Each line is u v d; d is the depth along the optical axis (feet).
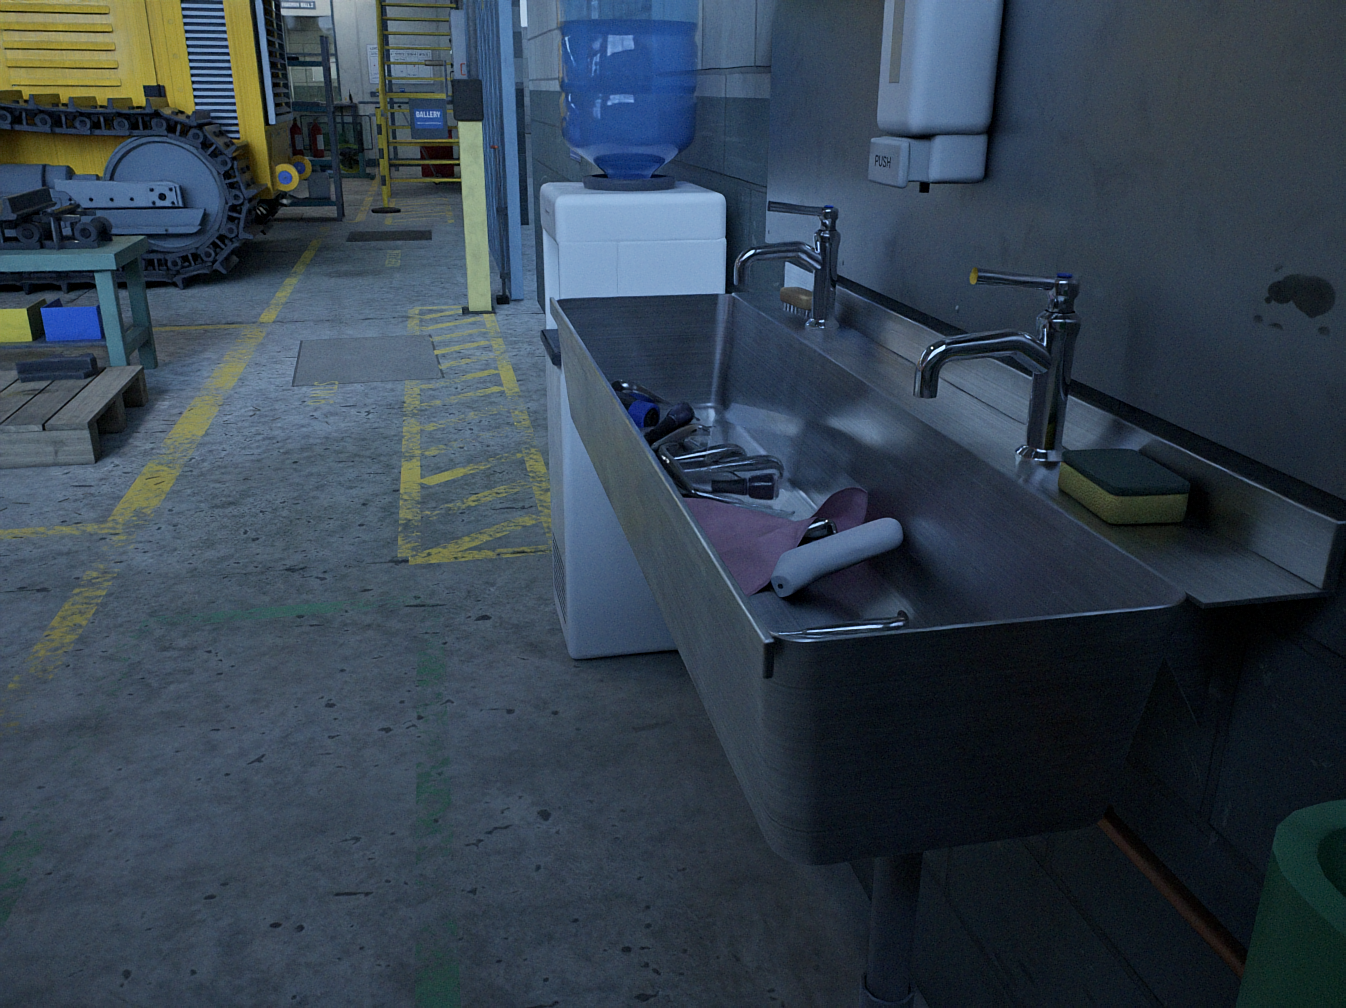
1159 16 2.932
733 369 5.909
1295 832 1.136
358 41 53.640
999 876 4.190
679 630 3.357
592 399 4.677
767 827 2.546
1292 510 2.531
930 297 4.385
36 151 22.309
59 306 15.036
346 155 49.489
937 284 4.316
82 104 20.909
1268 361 2.631
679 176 8.638
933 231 4.320
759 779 2.536
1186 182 2.870
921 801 2.489
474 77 18.759
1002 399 3.793
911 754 2.419
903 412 3.867
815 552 3.828
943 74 3.688
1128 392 3.169
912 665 2.308
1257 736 2.782
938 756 2.439
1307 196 2.482
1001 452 3.387
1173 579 2.515
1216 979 3.002
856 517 4.223
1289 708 2.668
